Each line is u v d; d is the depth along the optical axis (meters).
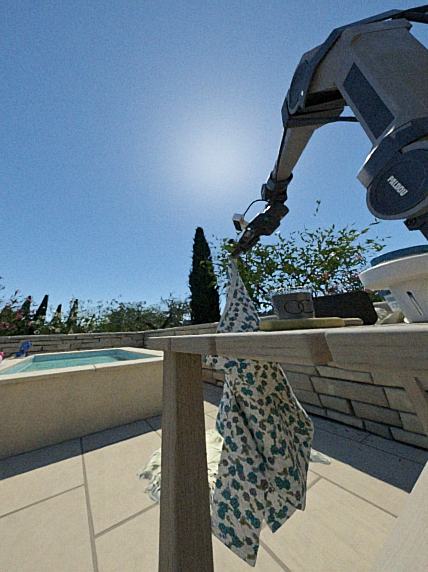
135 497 0.752
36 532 0.635
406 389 0.628
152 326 8.182
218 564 0.521
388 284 0.371
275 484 0.289
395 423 1.039
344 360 0.076
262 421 0.323
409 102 0.140
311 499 0.704
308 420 0.359
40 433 1.153
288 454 0.307
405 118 0.135
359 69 0.173
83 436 1.248
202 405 0.231
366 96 0.170
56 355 3.282
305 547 0.551
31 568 0.534
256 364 0.362
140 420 1.442
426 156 0.115
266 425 0.319
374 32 0.172
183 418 0.214
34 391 1.214
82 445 1.145
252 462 0.295
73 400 1.292
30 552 0.575
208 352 0.151
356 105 0.182
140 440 1.164
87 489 0.807
